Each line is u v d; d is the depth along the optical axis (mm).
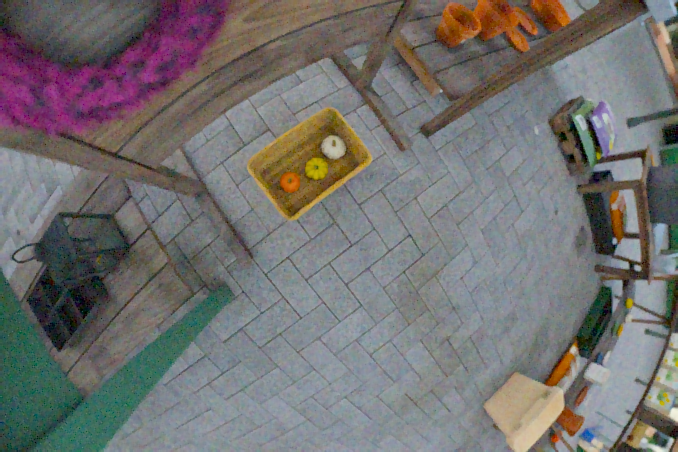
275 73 421
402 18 434
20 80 54
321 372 873
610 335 1110
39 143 123
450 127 936
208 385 772
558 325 1241
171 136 364
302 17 299
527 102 1056
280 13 263
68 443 85
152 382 251
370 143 860
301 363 852
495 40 686
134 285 506
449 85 641
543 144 1097
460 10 524
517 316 1109
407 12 413
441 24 559
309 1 267
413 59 803
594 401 1813
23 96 63
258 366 815
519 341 1132
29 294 341
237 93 401
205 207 703
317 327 859
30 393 81
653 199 682
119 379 198
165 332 357
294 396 853
